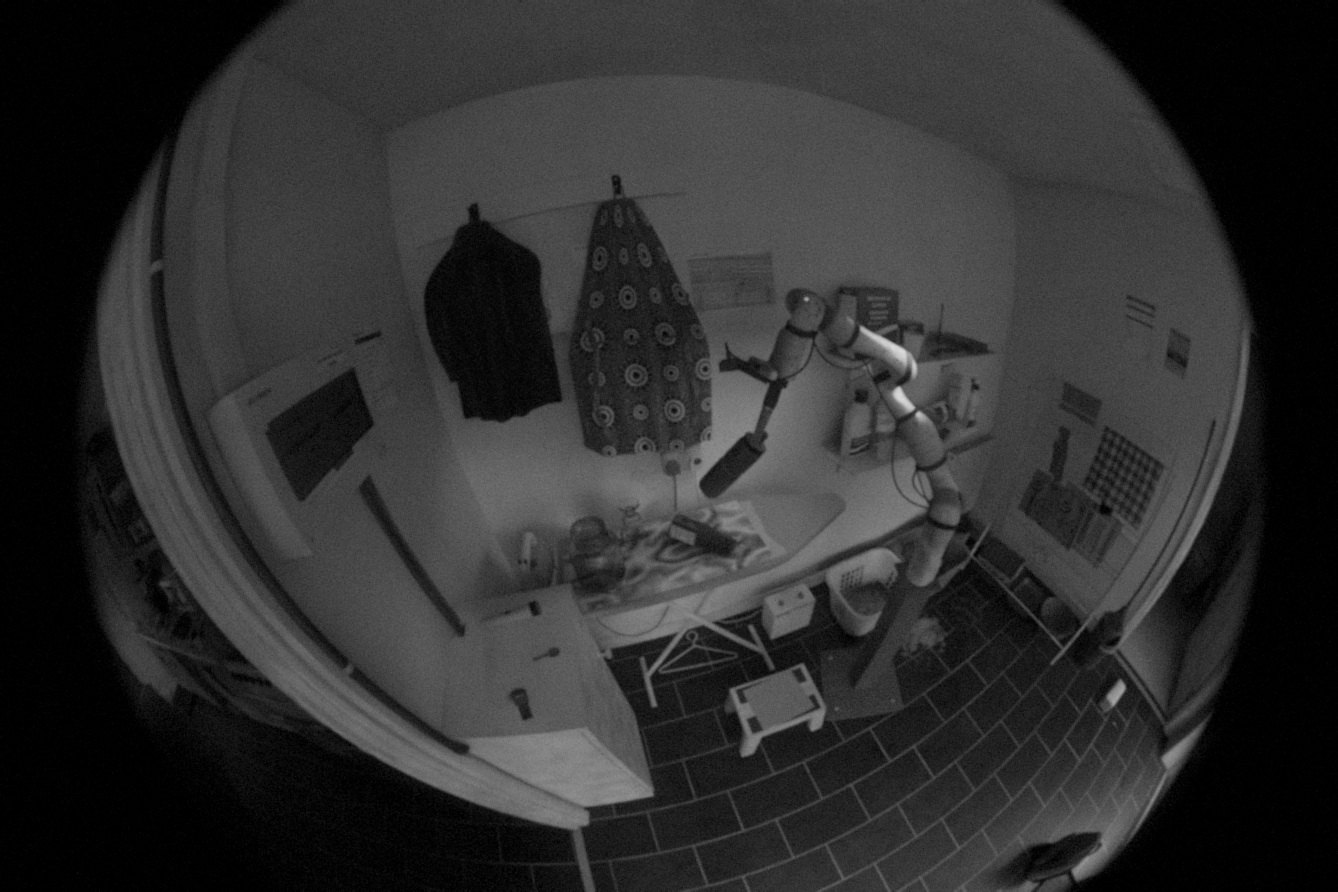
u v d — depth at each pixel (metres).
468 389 0.938
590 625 1.641
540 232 0.866
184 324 0.123
